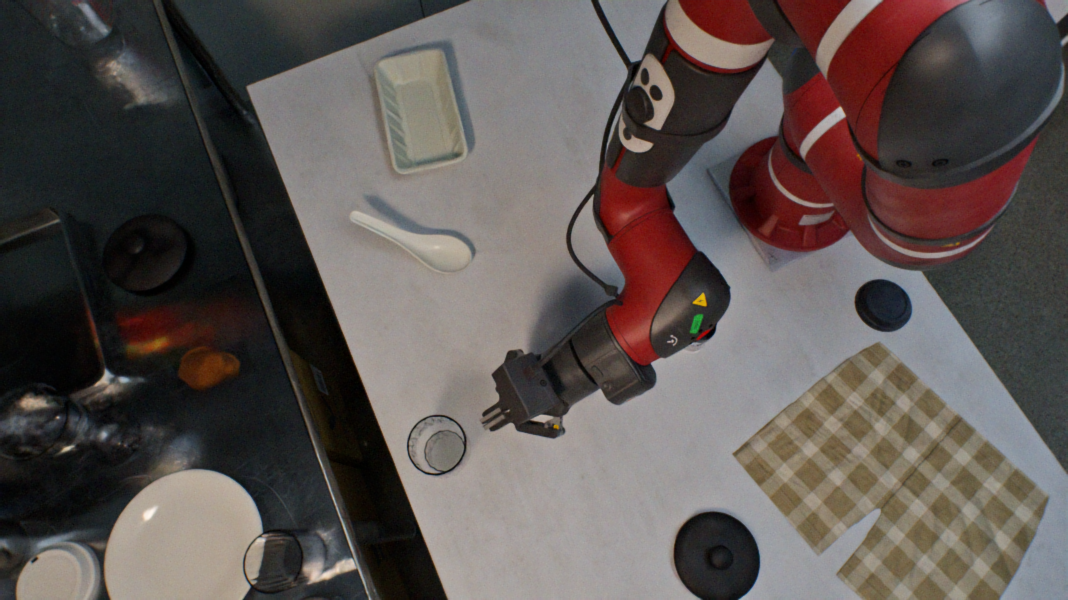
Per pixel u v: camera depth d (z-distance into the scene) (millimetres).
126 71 1028
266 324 891
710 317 692
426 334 1004
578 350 746
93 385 832
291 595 781
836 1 344
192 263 921
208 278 914
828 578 886
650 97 555
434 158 1101
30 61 1037
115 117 1001
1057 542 898
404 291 1027
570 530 910
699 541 886
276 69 1820
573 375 752
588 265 1038
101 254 928
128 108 1006
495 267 1039
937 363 980
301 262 1635
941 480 924
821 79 702
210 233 936
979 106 326
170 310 899
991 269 1863
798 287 1022
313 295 1606
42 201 956
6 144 988
